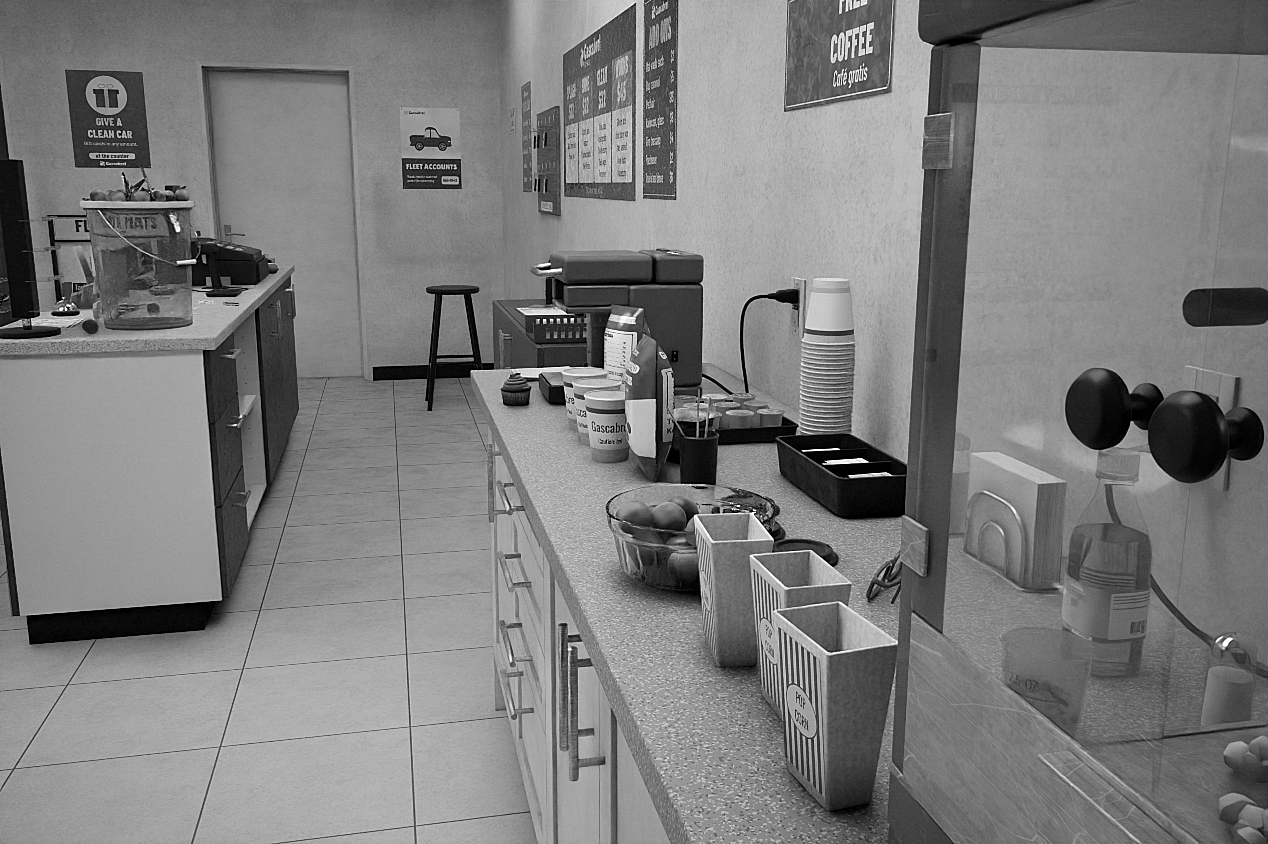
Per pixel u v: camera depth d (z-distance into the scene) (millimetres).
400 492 4977
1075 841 531
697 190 2930
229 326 3537
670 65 3139
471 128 7617
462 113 7584
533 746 2145
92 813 2443
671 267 2287
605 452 1822
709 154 2809
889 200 1821
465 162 7653
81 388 3198
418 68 7462
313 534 4377
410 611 3591
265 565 4020
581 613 1204
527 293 6591
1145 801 480
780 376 2365
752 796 832
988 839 610
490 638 3380
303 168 7574
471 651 3285
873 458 1683
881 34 1821
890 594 1244
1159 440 411
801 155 2194
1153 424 415
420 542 4283
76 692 3019
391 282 7704
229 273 4837
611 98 3955
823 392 1814
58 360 3169
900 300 1797
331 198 7654
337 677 3110
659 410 1688
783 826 793
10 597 3272
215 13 7122
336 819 2418
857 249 1952
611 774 1296
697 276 2303
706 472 1668
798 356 2255
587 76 4390
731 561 1021
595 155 4297
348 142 7605
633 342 2114
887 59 1803
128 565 3327
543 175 5583
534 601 2007
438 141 7583
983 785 613
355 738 2769
